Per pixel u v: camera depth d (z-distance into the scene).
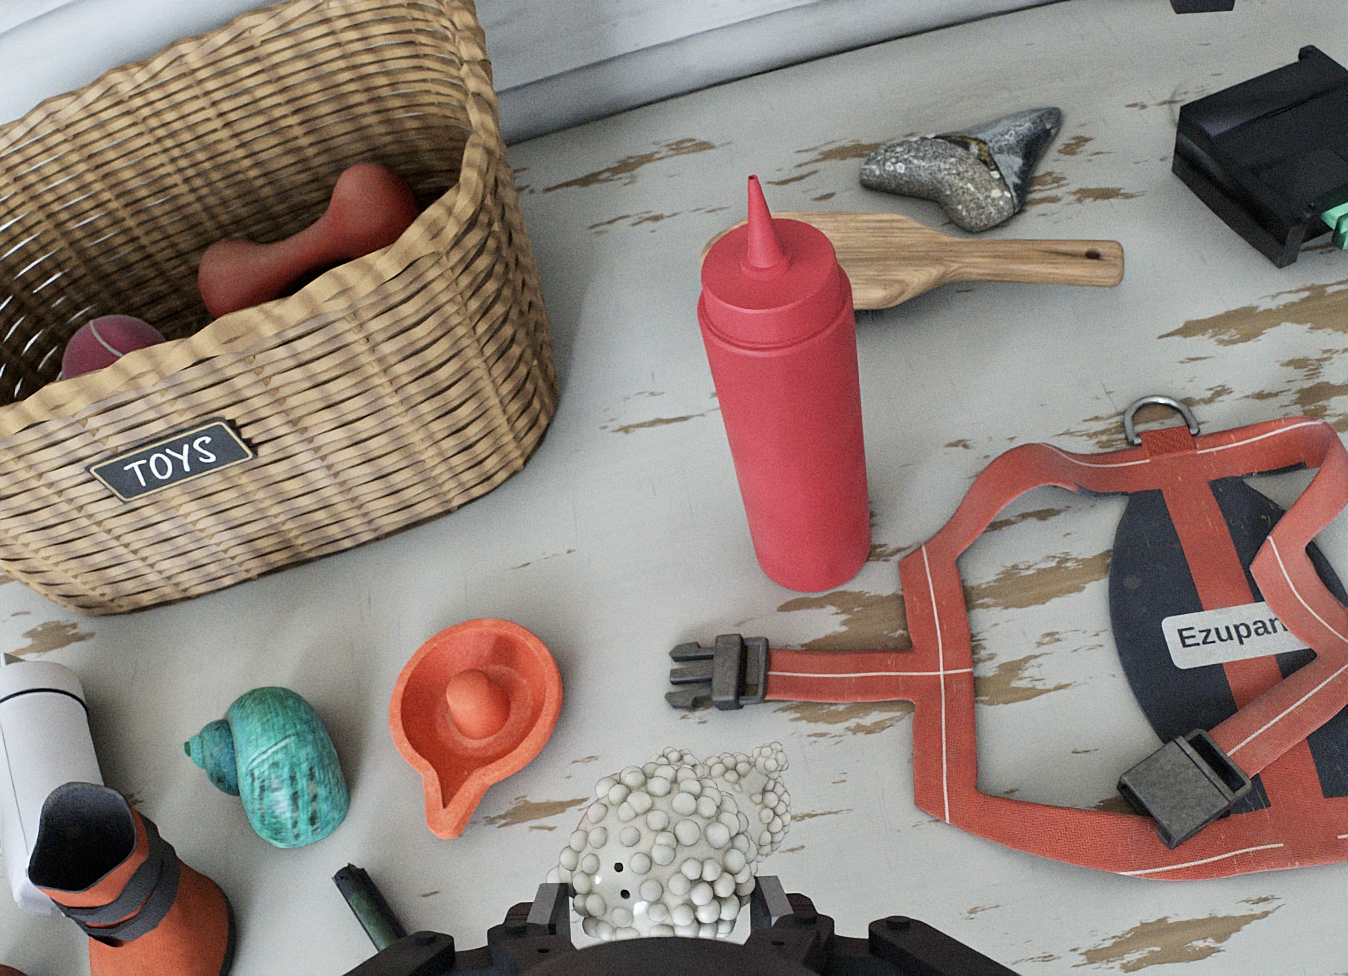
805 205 0.608
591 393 0.581
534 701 0.494
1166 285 0.521
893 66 0.648
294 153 0.606
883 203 0.594
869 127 0.626
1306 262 0.507
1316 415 0.467
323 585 0.567
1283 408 0.473
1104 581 0.458
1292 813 0.391
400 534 0.569
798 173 0.622
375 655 0.537
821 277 0.349
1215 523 0.453
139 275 0.652
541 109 0.694
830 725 0.461
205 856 0.509
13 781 0.492
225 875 0.501
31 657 0.599
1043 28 0.633
